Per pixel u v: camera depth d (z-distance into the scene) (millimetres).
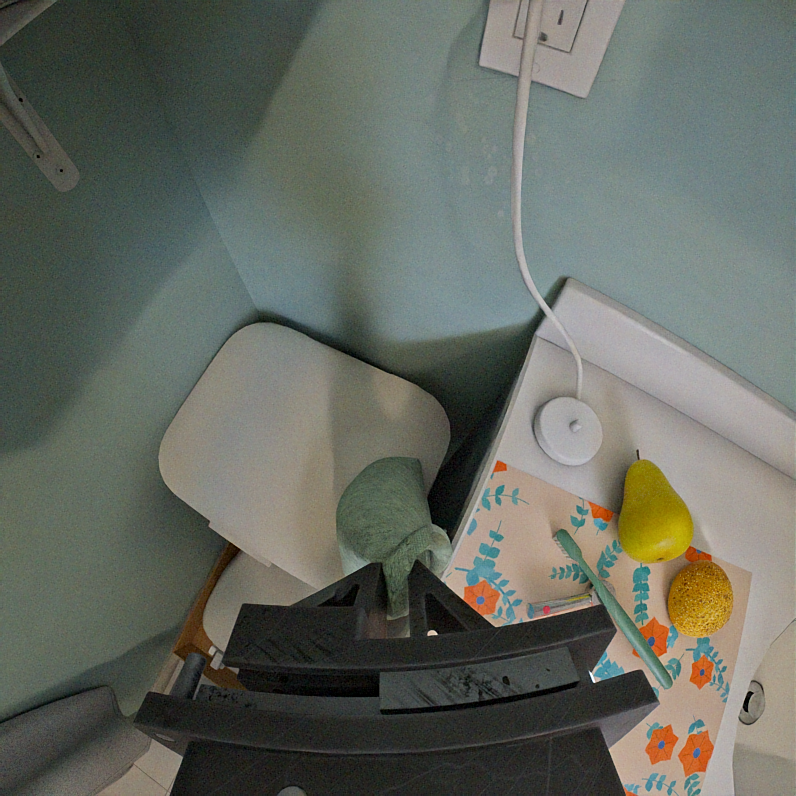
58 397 312
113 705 473
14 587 293
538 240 263
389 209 307
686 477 287
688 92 119
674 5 91
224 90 237
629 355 294
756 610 229
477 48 151
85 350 330
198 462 490
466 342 444
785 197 128
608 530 267
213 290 518
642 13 100
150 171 307
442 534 134
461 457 642
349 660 58
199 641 864
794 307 171
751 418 259
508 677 54
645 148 157
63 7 143
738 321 211
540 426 289
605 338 293
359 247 375
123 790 616
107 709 455
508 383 464
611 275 253
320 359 571
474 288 352
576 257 257
